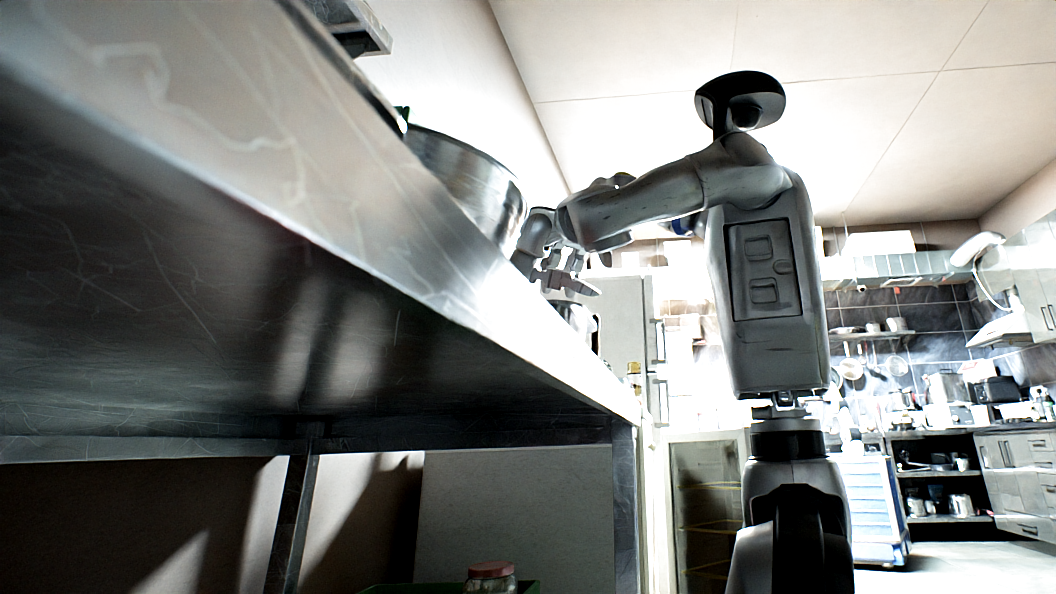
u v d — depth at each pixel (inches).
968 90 139.70
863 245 207.32
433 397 32.68
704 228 38.62
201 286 11.10
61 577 28.43
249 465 40.64
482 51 101.42
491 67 106.35
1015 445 166.84
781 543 20.32
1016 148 168.59
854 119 150.69
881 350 226.24
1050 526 153.99
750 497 24.24
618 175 37.93
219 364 19.59
